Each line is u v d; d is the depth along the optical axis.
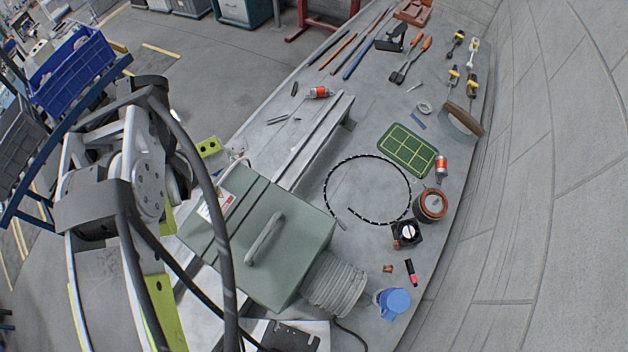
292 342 0.483
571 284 0.213
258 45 2.313
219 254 0.108
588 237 0.219
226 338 0.095
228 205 0.452
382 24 1.046
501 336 0.293
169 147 0.182
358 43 0.942
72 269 0.105
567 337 0.169
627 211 0.159
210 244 0.420
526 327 0.253
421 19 1.039
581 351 0.134
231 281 0.105
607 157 0.225
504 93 0.844
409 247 0.606
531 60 0.648
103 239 0.134
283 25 2.471
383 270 0.578
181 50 2.329
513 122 0.666
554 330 0.197
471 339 0.363
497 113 0.853
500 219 0.517
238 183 0.472
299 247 0.422
